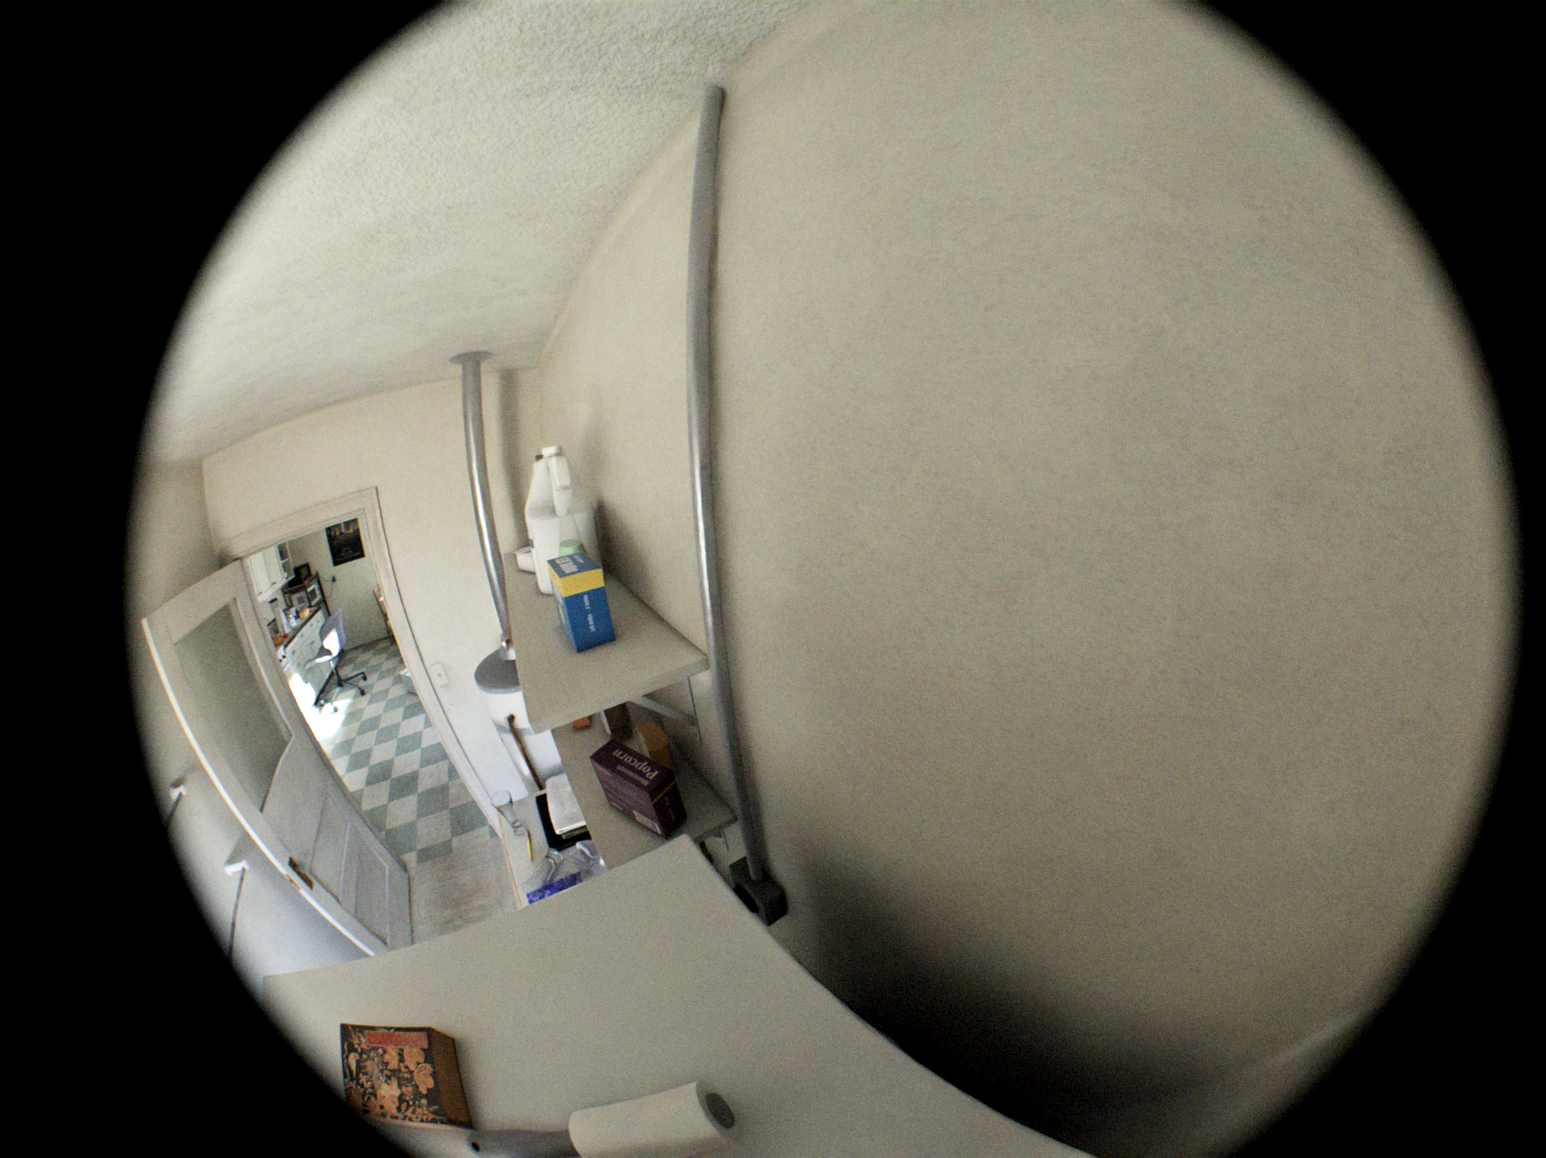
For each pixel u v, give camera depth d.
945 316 0.191
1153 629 0.155
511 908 1.375
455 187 0.227
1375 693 0.065
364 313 0.390
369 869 0.925
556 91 0.151
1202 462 0.122
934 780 0.286
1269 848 0.105
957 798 0.273
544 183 0.312
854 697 0.332
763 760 0.500
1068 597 0.186
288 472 0.685
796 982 0.239
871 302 0.221
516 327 0.880
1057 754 0.206
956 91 0.118
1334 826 0.075
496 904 1.362
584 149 0.270
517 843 1.022
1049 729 0.208
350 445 0.905
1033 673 0.210
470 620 1.517
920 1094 0.140
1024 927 0.244
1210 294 0.093
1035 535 0.192
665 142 0.302
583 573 0.510
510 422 1.437
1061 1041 0.219
